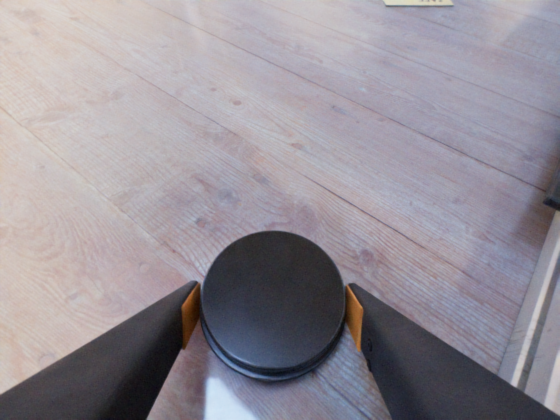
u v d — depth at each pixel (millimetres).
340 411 138
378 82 290
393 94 280
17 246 179
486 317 165
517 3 406
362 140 243
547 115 270
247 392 141
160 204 200
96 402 72
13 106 250
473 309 168
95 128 239
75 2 361
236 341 128
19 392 74
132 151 227
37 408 69
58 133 235
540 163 235
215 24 344
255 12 365
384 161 230
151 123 245
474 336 159
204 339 154
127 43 314
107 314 159
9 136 231
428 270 180
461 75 302
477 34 353
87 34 321
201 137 238
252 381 144
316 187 213
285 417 136
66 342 151
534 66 316
